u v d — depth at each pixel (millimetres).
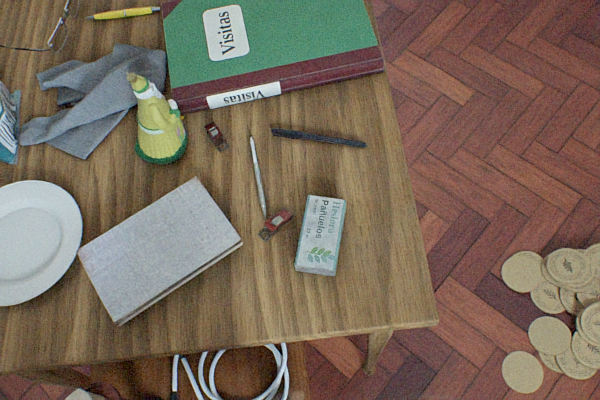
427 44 1820
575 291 1386
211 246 717
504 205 1548
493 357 1371
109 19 963
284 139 826
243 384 949
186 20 910
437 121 1686
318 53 858
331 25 881
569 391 1323
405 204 764
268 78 844
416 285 713
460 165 1613
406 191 773
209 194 795
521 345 1378
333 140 808
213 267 745
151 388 958
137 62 878
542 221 1518
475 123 1672
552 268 1420
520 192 1561
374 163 796
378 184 781
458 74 1757
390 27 1864
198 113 859
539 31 1809
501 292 1440
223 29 895
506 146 1629
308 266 708
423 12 1882
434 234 1525
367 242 744
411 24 1863
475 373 1357
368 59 845
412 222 751
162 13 921
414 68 1781
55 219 790
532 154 1611
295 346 971
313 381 1378
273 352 955
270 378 950
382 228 751
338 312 705
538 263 1456
